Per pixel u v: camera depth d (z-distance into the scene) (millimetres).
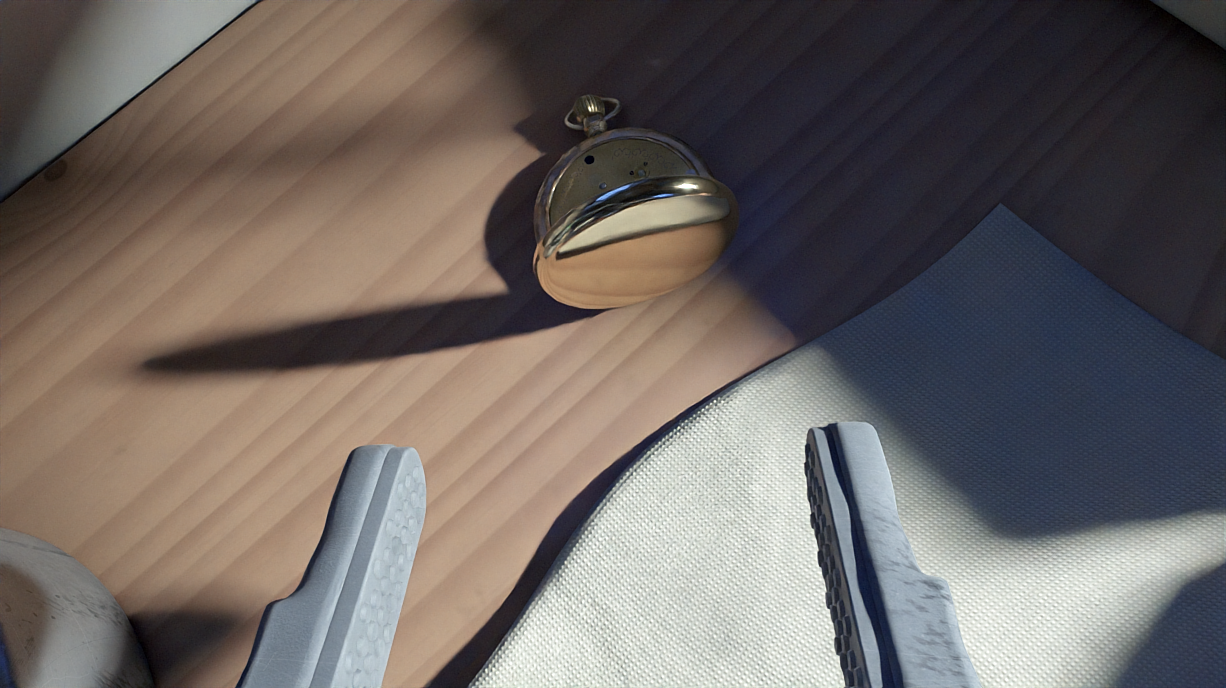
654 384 236
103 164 295
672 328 240
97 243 285
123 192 290
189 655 235
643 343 240
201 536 245
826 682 205
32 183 298
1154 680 193
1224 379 210
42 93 285
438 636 225
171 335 268
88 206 290
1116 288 223
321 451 247
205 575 241
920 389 222
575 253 202
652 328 241
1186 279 220
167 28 297
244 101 293
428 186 269
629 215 195
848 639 129
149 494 252
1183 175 229
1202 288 219
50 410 267
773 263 241
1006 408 217
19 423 268
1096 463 209
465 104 277
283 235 273
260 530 243
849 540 135
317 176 278
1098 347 217
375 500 151
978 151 241
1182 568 199
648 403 235
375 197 271
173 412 260
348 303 261
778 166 250
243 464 250
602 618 217
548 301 250
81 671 211
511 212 261
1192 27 233
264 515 244
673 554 220
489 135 271
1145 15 245
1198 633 195
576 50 276
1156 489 204
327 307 262
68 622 217
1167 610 197
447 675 221
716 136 257
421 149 274
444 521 234
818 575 213
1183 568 199
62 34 276
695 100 262
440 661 223
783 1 268
